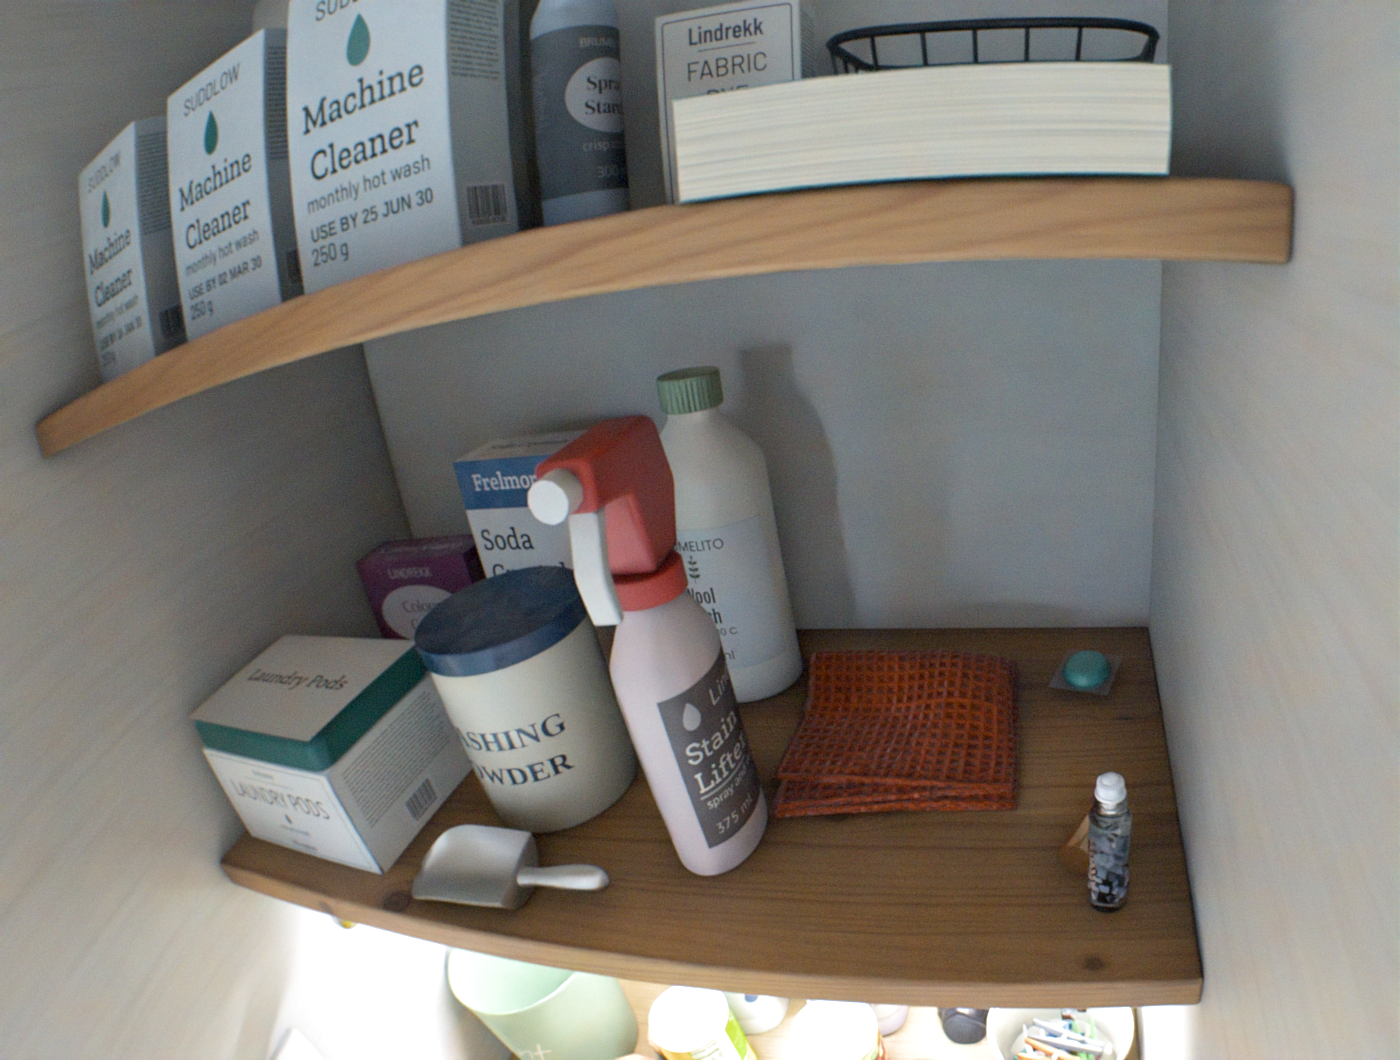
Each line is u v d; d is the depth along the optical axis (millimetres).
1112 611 622
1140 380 534
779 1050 682
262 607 387
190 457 309
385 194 204
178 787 295
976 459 558
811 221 185
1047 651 591
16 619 163
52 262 154
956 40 420
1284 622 216
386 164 198
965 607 616
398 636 503
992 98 169
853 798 435
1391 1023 131
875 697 507
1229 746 295
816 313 502
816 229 186
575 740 394
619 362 508
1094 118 172
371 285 178
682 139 170
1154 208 188
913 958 348
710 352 510
